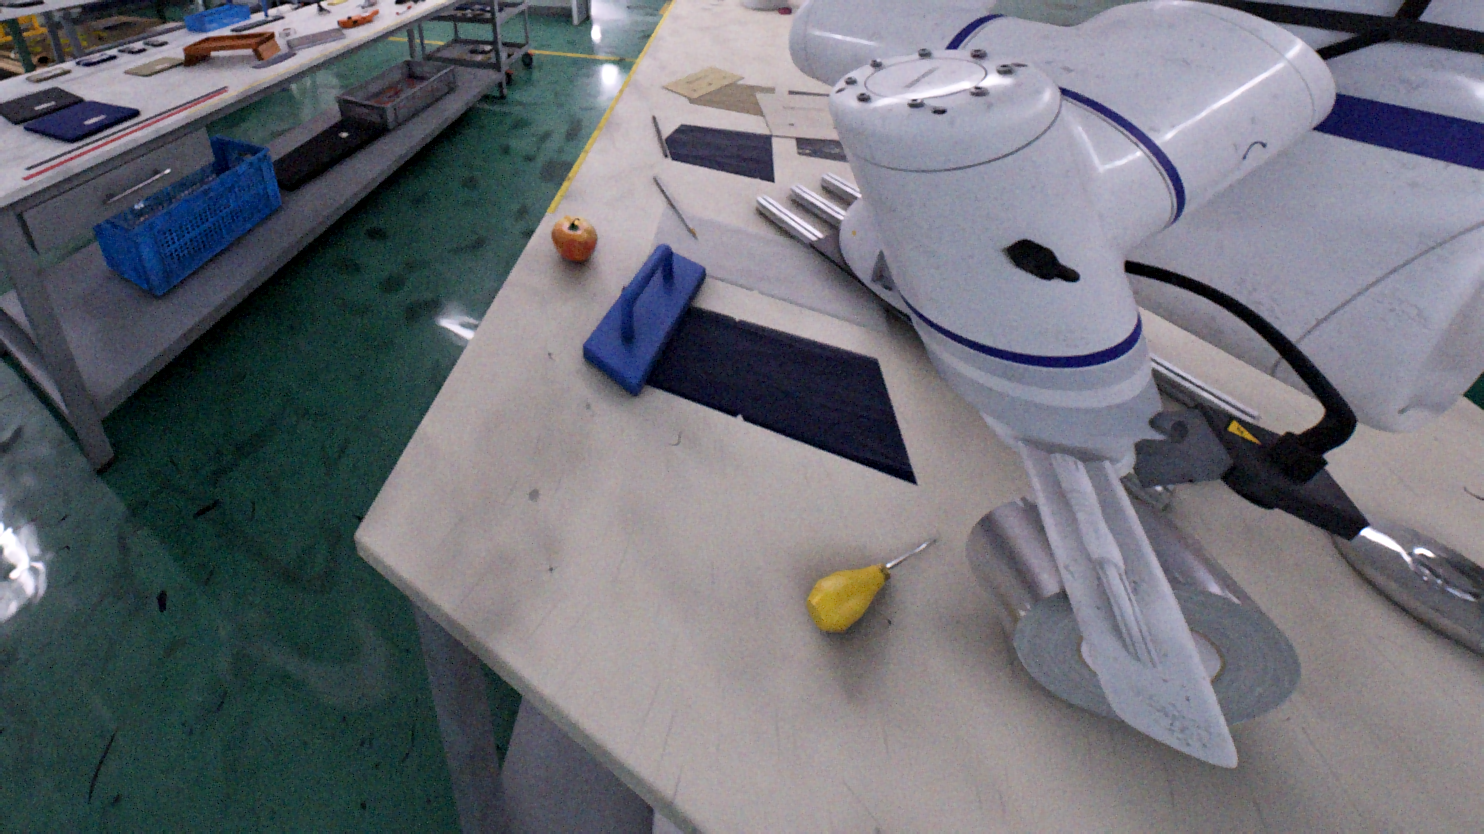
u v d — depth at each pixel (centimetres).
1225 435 23.6
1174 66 25.3
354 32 202.6
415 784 73.9
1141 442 25.2
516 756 64.6
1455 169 27.1
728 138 94.2
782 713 30.0
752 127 97.6
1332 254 28.5
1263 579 33.3
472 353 55.6
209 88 152.7
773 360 51.2
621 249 68.9
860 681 30.9
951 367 27.0
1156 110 24.1
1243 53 25.2
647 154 91.8
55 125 131.5
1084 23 31.2
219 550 103.7
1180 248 33.3
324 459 118.9
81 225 115.0
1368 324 27.0
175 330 138.0
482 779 50.1
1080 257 22.0
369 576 97.3
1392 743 27.1
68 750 80.2
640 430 46.1
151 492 115.6
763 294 59.3
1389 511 35.9
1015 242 22.4
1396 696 28.5
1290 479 22.0
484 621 35.0
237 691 84.6
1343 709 28.2
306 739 78.9
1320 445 21.3
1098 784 26.8
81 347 135.5
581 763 63.6
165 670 87.8
